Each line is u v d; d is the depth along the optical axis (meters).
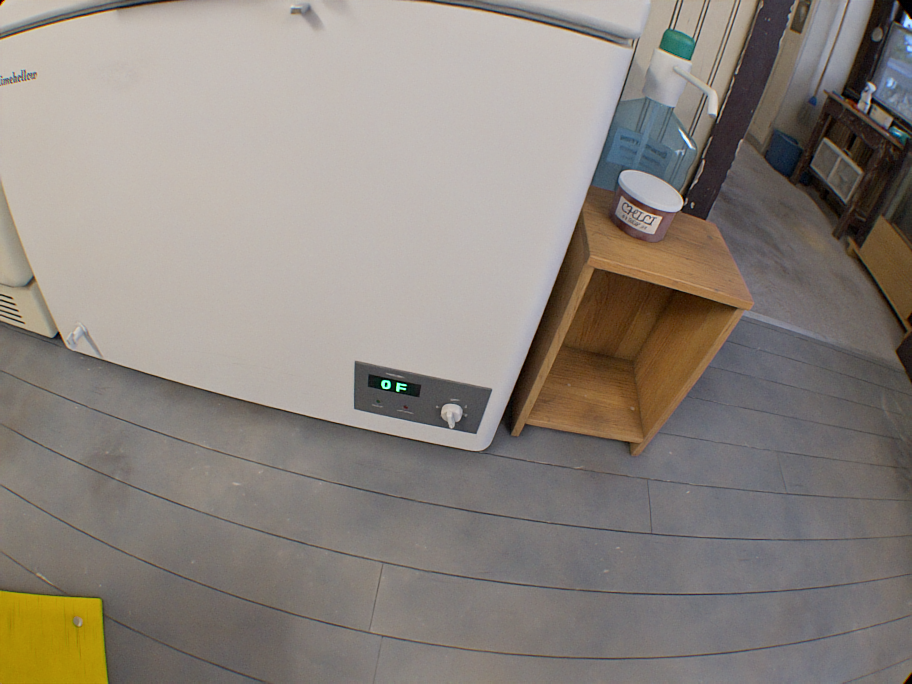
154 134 0.537
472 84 0.471
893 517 0.984
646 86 0.834
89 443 0.830
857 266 2.152
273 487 0.868
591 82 0.449
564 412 1.016
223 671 0.612
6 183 0.597
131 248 0.687
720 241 0.814
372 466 0.938
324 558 0.794
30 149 0.548
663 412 0.931
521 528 0.894
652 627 0.771
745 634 0.758
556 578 0.830
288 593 0.736
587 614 0.784
